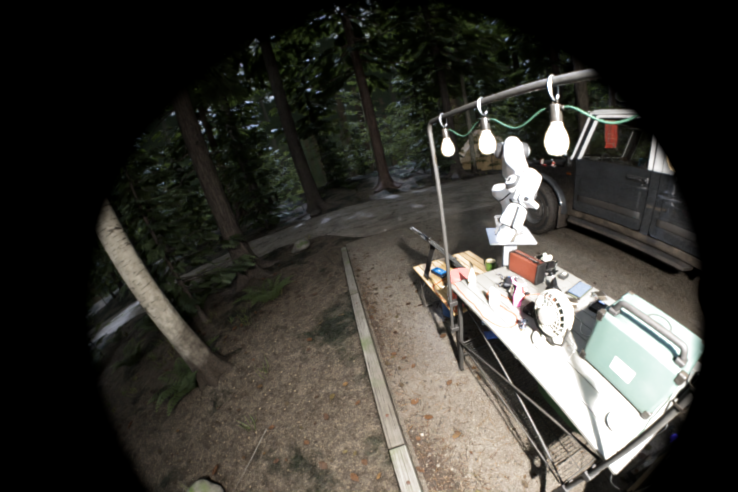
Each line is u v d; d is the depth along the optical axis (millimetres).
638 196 1522
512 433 1139
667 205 1255
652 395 393
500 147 1073
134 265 1150
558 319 660
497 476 971
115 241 989
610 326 514
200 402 1691
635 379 448
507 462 1015
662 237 1418
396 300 2482
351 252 4019
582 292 904
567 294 937
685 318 1254
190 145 2549
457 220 4341
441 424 1301
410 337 1983
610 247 2480
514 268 1148
